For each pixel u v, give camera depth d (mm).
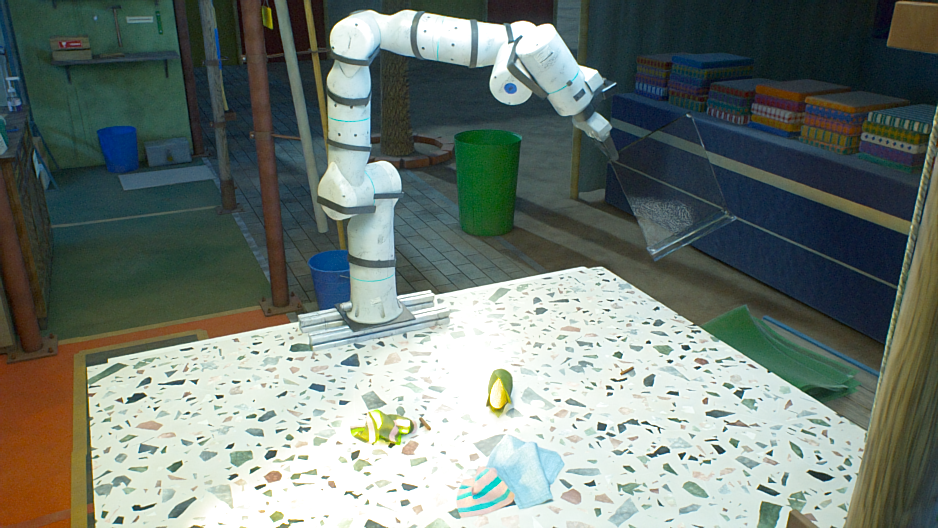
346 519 1507
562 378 1985
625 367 2036
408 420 1749
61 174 6224
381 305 2161
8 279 3434
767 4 5750
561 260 4629
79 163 6400
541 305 2373
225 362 2053
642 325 2255
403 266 4538
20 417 3123
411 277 4394
